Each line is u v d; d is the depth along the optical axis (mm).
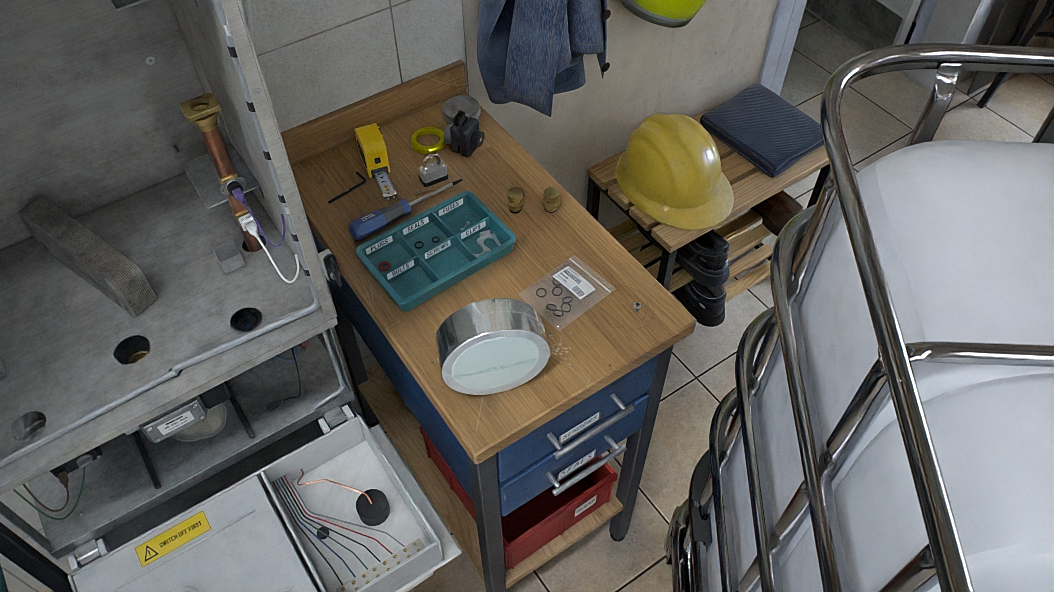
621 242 1933
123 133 960
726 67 1857
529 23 1214
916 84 2701
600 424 1117
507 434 996
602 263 1166
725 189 1716
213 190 936
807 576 879
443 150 1317
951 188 770
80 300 915
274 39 1145
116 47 887
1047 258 705
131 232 980
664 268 1708
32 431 892
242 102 779
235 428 1078
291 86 1213
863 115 2600
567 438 1160
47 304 911
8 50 823
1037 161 789
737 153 1810
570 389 1035
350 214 1228
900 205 785
